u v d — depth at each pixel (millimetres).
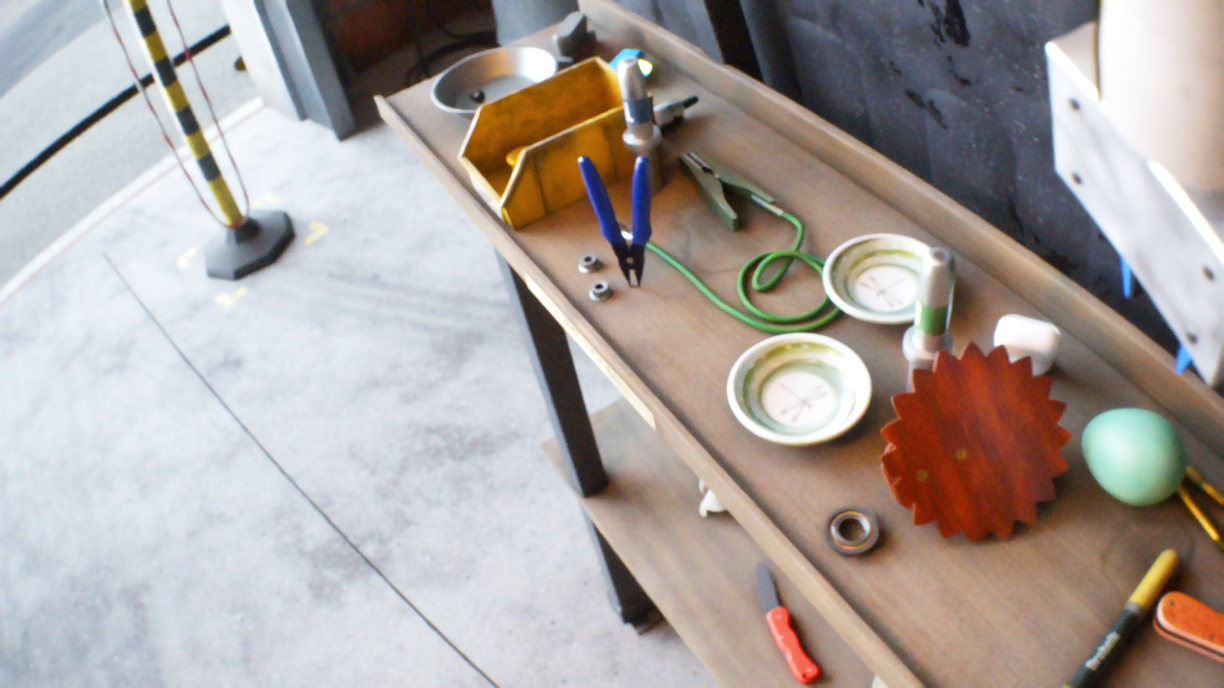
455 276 2128
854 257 679
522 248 775
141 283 2367
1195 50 172
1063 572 480
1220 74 172
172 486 1797
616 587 1342
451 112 966
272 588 1578
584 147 777
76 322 2303
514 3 2329
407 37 3068
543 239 779
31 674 1463
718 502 1091
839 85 812
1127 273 348
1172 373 524
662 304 697
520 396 1824
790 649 954
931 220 698
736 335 662
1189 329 261
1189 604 426
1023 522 510
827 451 576
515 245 765
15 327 2363
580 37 992
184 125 2058
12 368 2218
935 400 512
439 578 1547
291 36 2549
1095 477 504
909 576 502
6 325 2385
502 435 1759
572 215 796
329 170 2586
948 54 640
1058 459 500
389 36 3009
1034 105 588
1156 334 608
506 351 1922
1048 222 664
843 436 582
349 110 2676
